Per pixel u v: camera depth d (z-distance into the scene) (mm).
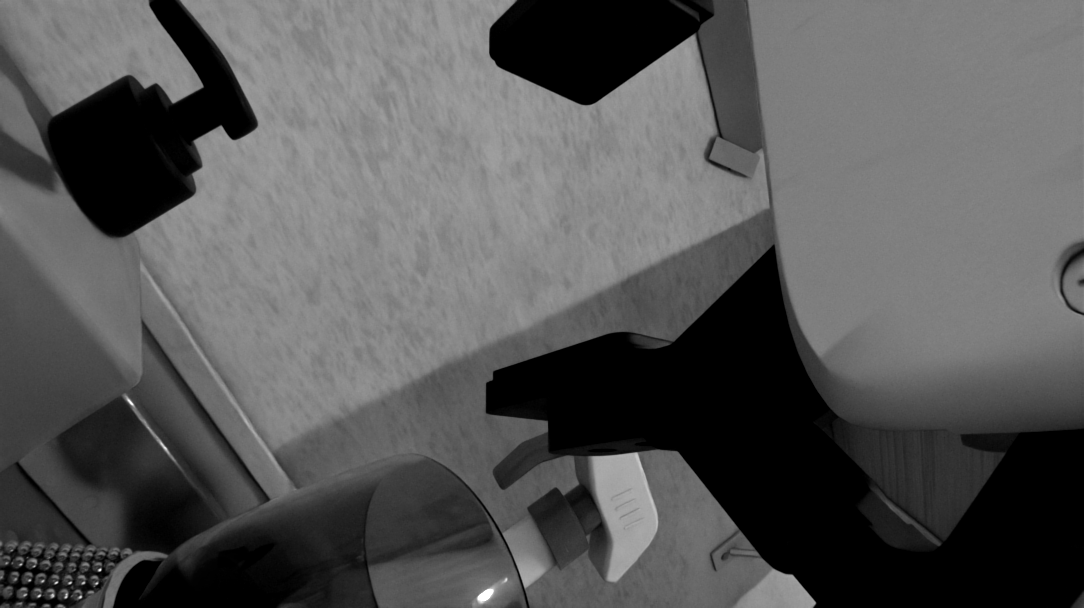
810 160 78
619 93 417
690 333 98
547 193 420
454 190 395
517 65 155
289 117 346
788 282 79
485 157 396
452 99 377
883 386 69
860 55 73
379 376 415
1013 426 64
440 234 401
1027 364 58
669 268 476
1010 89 59
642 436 110
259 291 369
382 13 348
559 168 417
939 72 65
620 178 437
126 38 306
